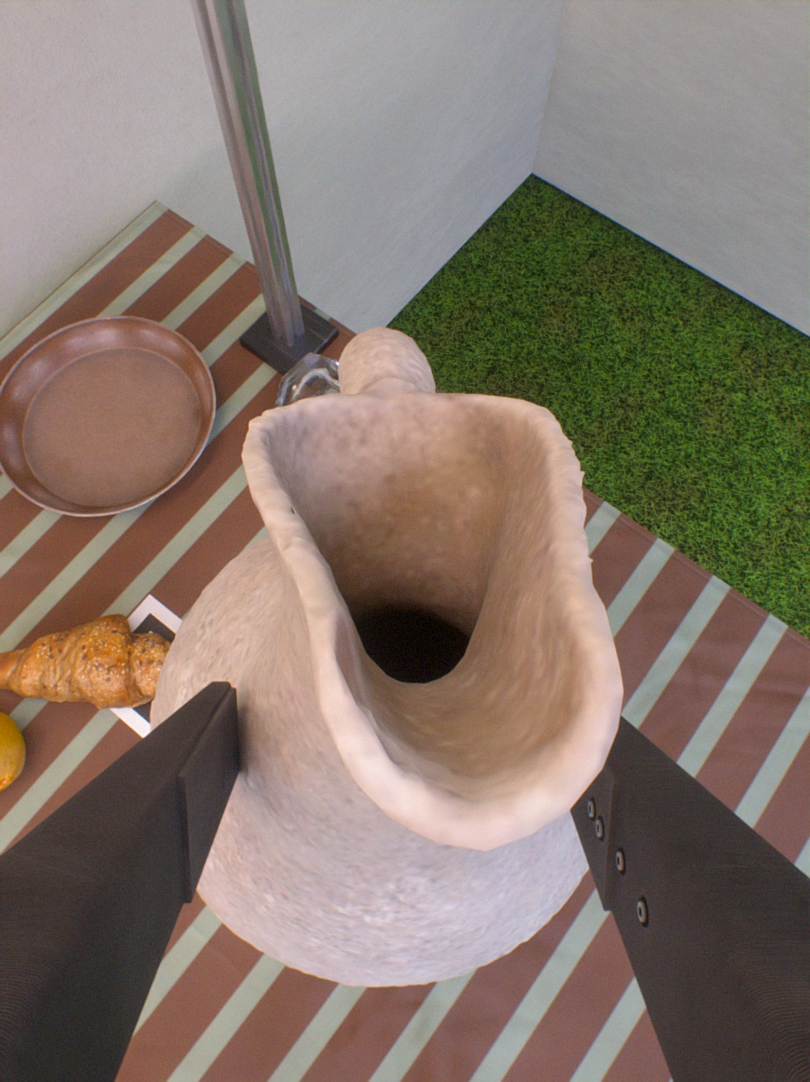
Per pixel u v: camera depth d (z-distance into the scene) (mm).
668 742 546
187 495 616
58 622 581
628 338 1513
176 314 676
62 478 616
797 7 1071
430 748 69
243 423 638
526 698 71
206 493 616
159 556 598
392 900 146
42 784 540
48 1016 70
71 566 596
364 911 149
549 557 76
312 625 64
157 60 702
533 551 84
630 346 1506
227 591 193
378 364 140
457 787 60
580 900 511
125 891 90
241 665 159
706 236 1476
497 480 126
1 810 534
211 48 404
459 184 1390
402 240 1341
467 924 158
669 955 89
